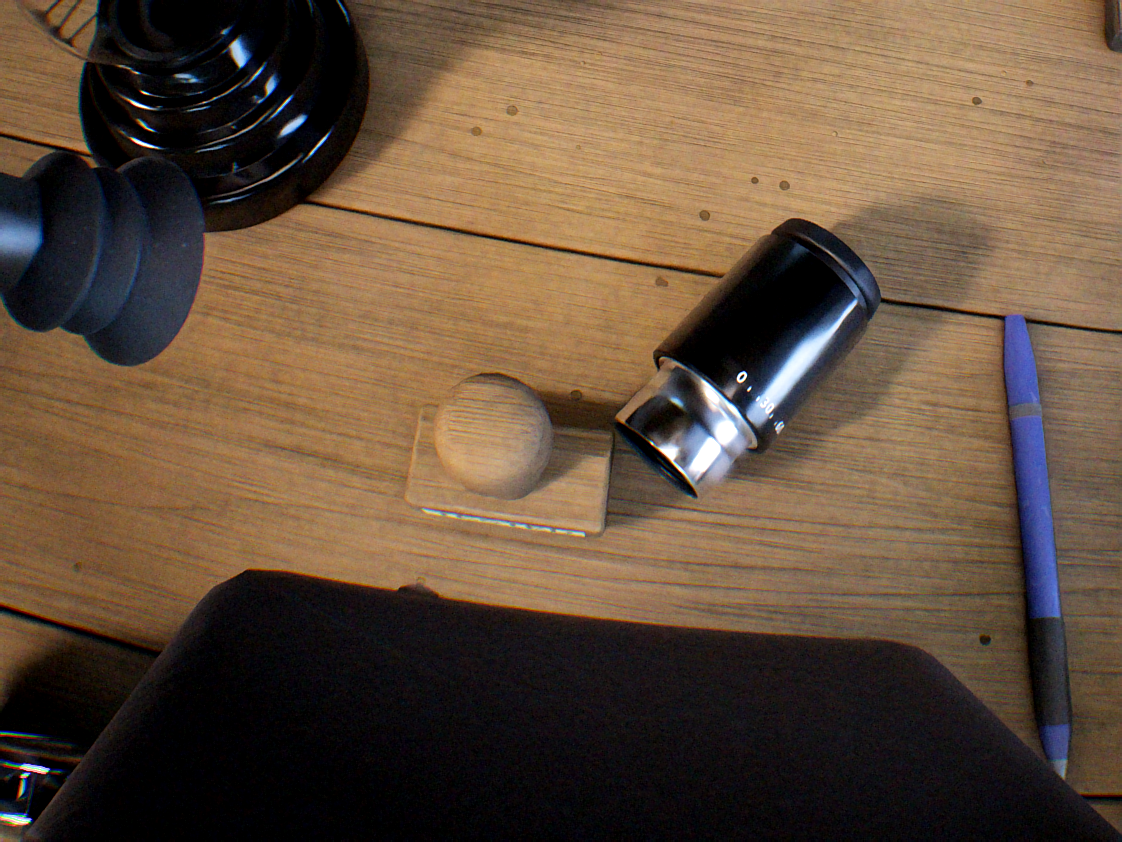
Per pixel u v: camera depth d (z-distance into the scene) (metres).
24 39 0.340
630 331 0.324
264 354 0.303
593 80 0.365
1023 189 0.366
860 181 0.360
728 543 0.297
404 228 0.330
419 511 0.289
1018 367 0.326
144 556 0.268
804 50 0.382
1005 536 0.308
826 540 0.301
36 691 0.244
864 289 0.305
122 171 0.121
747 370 0.283
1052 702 0.277
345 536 0.282
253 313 0.309
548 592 0.283
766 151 0.360
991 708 0.282
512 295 0.324
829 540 0.301
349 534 0.282
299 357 0.305
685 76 0.370
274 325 0.308
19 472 0.272
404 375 0.307
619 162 0.351
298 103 0.315
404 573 0.279
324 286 0.316
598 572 0.288
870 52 0.385
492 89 0.358
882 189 0.359
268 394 0.298
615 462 0.304
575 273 0.331
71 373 0.289
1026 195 0.365
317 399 0.299
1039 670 0.283
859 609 0.292
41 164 0.110
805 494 0.307
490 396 0.242
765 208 0.350
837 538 0.302
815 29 0.387
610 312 0.326
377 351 0.309
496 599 0.280
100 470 0.277
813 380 0.295
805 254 0.301
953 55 0.389
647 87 0.366
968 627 0.293
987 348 0.337
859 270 0.305
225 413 0.292
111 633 0.256
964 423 0.324
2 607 0.257
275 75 0.308
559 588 0.284
